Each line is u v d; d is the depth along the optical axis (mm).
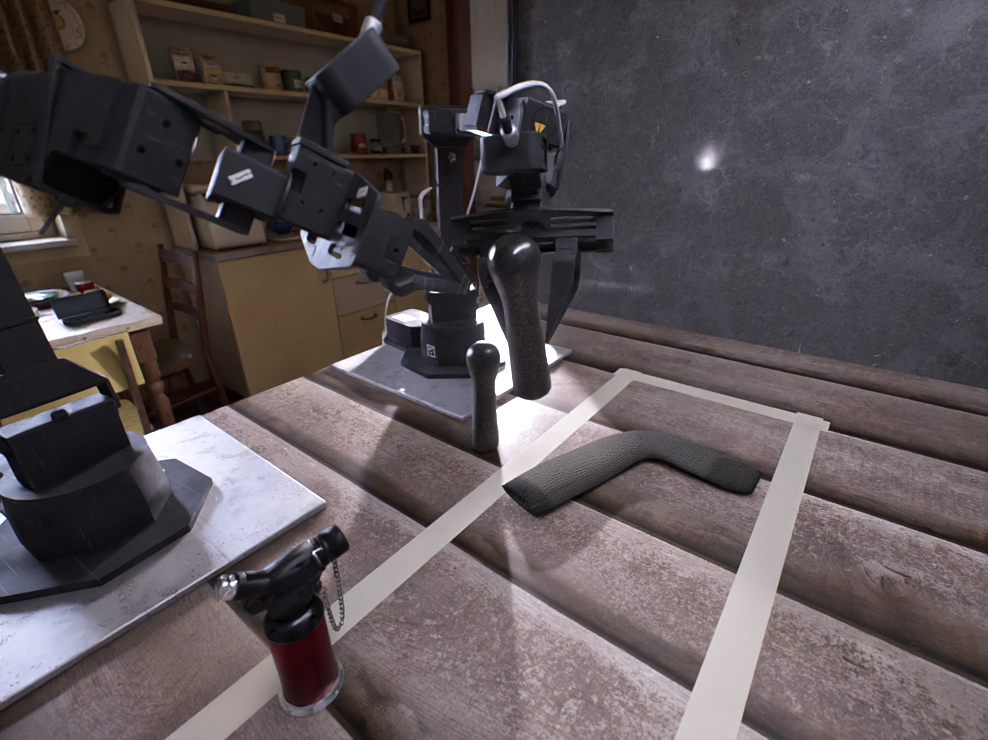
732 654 392
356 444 688
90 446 496
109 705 363
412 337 978
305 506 554
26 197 1920
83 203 272
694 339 1052
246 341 2356
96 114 239
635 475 612
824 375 874
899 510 545
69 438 479
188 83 2083
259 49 2479
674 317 1110
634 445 638
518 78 1153
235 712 357
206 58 2200
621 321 1172
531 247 379
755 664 384
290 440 700
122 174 243
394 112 3000
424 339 905
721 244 997
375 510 559
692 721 346
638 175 1055
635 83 997
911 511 544
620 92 1021
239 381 2464
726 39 878
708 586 454
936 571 466
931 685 367
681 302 1088
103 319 1655
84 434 490
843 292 895
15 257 1969
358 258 259
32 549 465
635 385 849
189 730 346
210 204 2144
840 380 854
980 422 717
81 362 1294
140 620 425
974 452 647
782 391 819
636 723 346
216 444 677
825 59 804
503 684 373
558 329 1126
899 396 796
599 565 479
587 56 1038
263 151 286
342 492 590
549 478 574
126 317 1672
